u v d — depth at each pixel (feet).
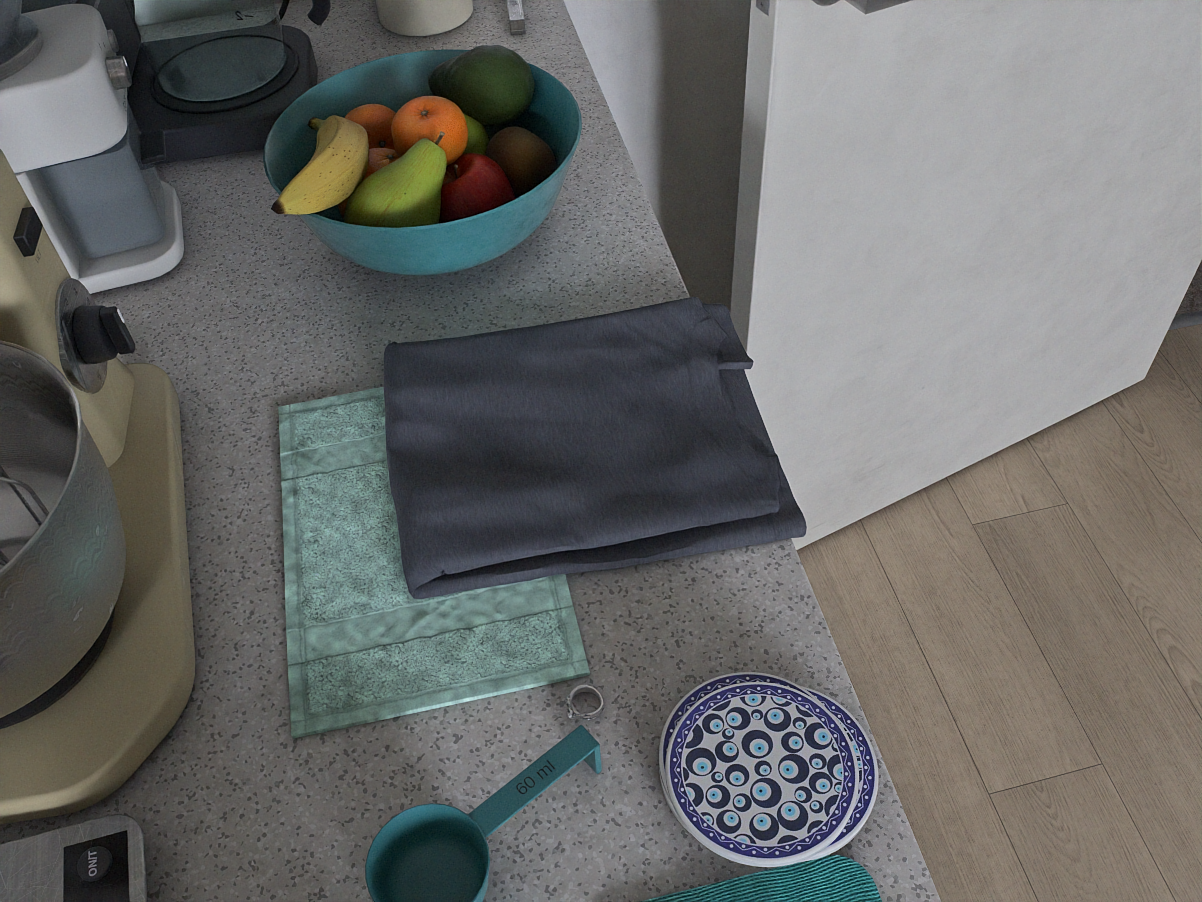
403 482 2.294
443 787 1.912
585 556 2.198
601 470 2.338
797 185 3.800
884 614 5.534
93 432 2.273
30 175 2.552
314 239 2.947
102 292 2.841
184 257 2.921
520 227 2.631
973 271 4.733
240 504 2.350
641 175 4.832
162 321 2.754
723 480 2.292
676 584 2.173
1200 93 4.635
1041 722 5.105
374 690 2.028
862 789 1.821
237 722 2.009
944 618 5.503
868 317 4.584
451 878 1.800
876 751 1.924
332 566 2.217
